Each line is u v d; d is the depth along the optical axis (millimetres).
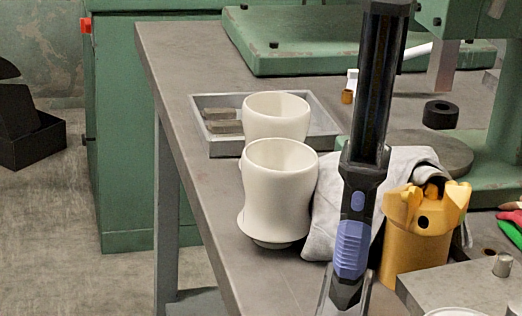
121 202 2298
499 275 735
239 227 958
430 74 1019
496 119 1102
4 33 3042
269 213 886
